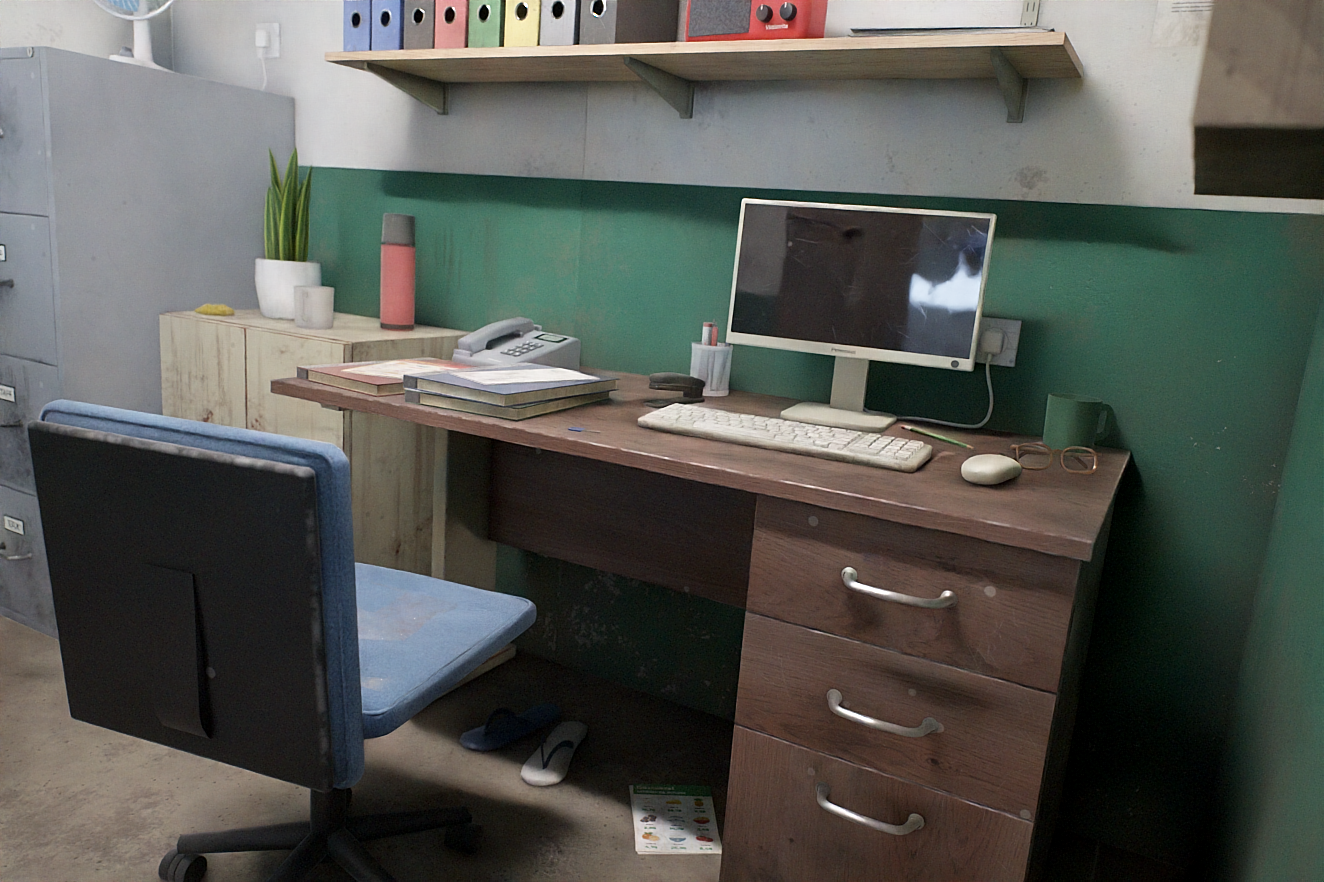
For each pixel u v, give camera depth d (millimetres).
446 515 2046
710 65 1757
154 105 2162
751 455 1377
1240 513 1600
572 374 1707
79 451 1097
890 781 1255
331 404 1619
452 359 2049
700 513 1906
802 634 1284
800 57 1620
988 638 1165
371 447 2058
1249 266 1542
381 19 2000
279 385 1674
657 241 2045
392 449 2115
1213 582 1634
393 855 1591
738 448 1418
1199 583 1645
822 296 1682
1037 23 1636
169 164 2216
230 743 1143
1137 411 1651
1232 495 1601
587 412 1609
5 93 2035
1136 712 1725
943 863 1237
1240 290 1552
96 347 2139
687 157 1983
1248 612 1616
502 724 2016
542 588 2337
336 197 2470
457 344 2245
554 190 2150
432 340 2168
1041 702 1146
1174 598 1667
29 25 2357
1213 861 1492
